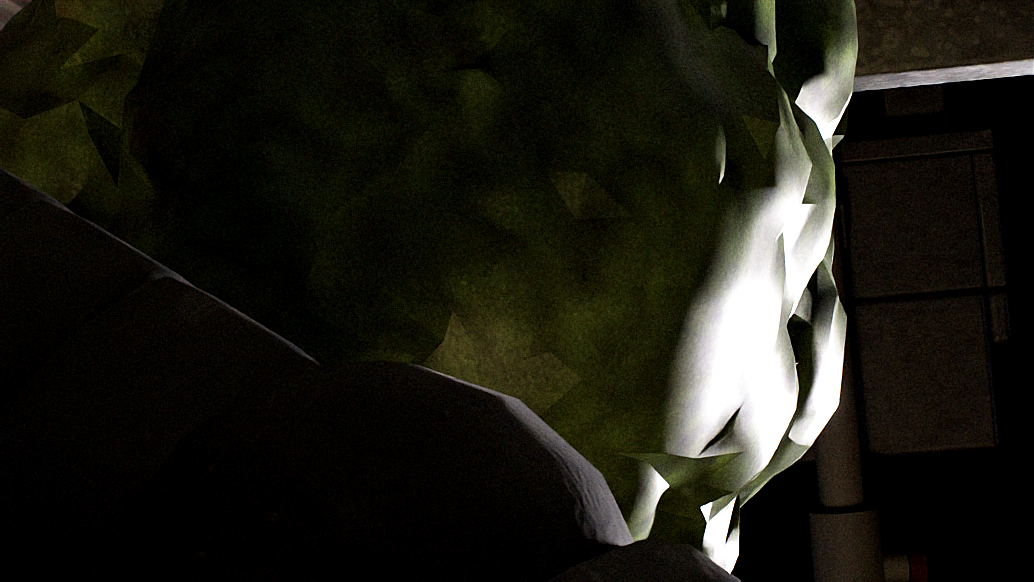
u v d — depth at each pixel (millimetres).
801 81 216
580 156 164
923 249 922
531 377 165
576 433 171
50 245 57
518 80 165
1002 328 916
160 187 170
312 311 163
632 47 170
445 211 163
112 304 56
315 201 164
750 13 193
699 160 171
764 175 181
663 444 177
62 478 51
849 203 927
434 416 50
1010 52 375
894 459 6588
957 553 6550
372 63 164
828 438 866
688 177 170
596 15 167
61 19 183
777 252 190
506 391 166
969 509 6551
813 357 218
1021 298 3919
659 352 170
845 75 227
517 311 163
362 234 163
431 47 166
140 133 169
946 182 923
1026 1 376
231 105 161
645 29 173
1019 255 3950
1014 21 376
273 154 161
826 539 859
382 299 161
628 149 166
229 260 168
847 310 880
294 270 165
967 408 915
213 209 167
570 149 164
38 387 53
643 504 182
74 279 56
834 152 930
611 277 165
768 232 185
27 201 60
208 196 165
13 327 54
